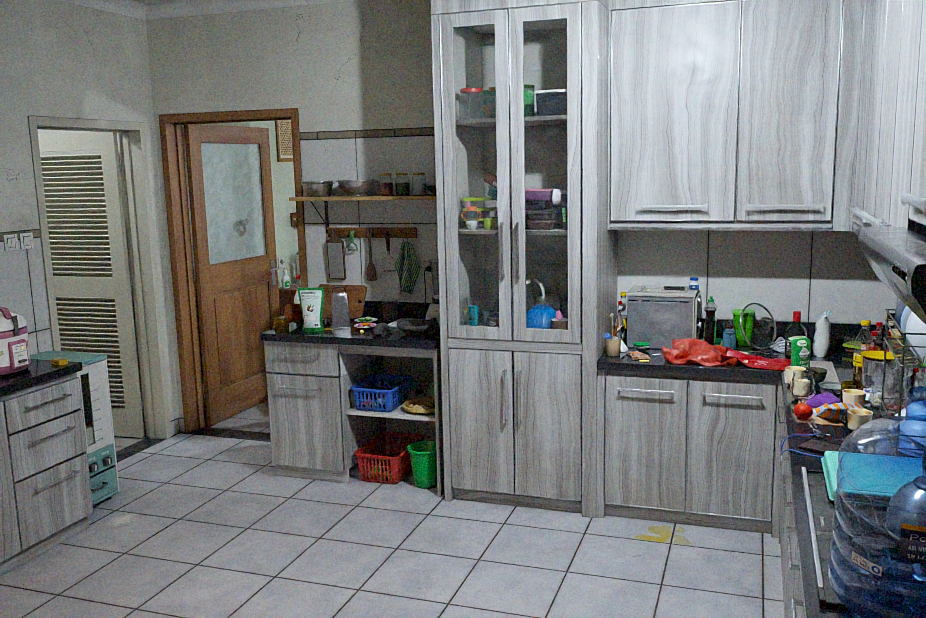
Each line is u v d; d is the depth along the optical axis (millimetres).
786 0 3761
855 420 2882
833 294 4230
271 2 4931
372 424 4996
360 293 5042
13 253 4376
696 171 4008
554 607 3352
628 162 4104
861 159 3542
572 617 3275
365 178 4951
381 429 5121
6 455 3680
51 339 4632
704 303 4442
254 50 5044
